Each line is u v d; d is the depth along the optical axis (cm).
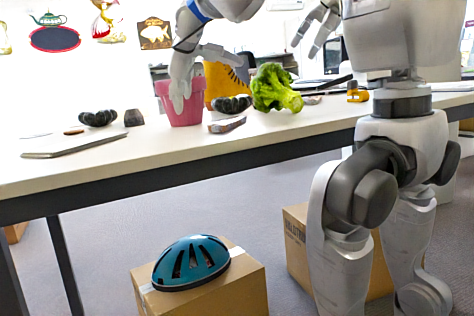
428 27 44.0
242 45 649.5
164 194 269.5
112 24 564.2
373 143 52.9
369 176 47.1
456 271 133.7
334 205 49.6
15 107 536.3
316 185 52.2
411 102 50.0
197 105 88.7
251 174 296.8
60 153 66.8
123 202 261.6
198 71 415.1
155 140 72.2
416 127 48.3
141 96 612.9
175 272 103.7
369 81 54.0
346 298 54.2
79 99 572.0
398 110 50.9
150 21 593.3
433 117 50.6
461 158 274.7
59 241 120.1
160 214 228.5
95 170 54.1
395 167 50.2
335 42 352.4
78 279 159.5
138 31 588.3
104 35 564.0
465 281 127.3
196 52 62.8
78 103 572.5
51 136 102.5
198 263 103.7
